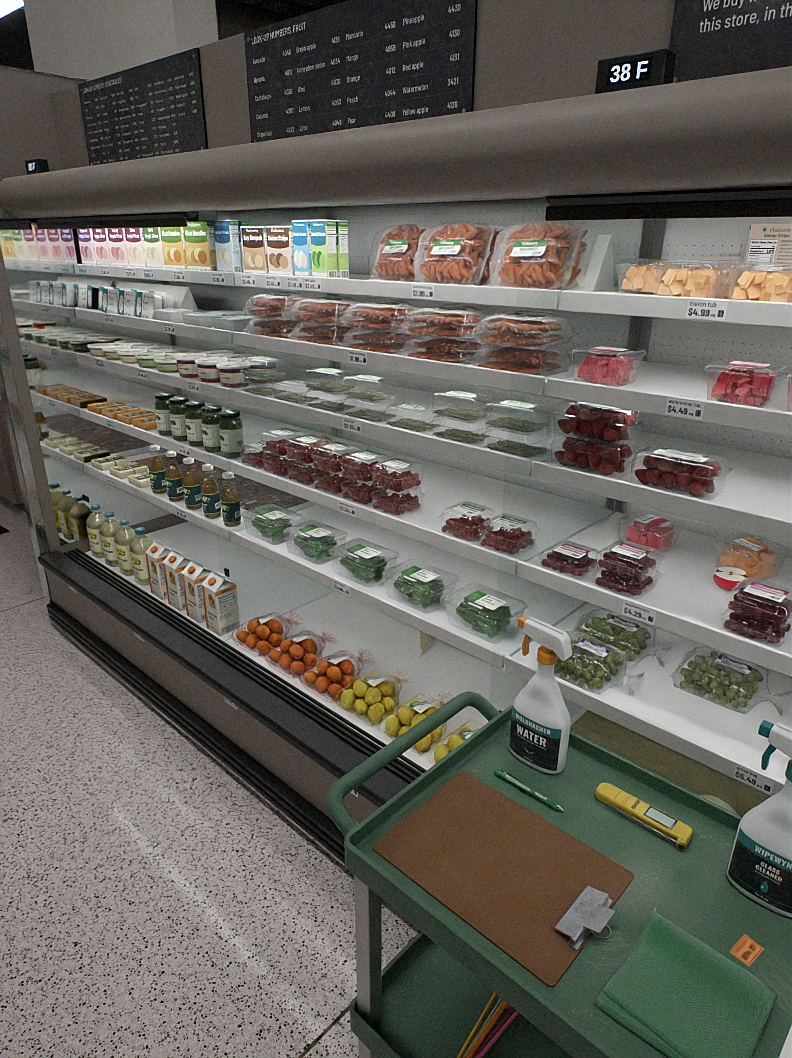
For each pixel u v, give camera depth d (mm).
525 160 1213
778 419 1261
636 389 1503
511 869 1016
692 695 1648
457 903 963
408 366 1833
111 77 2454
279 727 2114
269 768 2282
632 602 1510
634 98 1080
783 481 1527
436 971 1267
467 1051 1127
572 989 856
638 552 1559
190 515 2708
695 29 1212
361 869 1009
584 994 850
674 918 947
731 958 894
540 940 913
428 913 922
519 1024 1182
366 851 1048
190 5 3060
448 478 2328
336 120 1815
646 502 1452
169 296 2762
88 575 3059
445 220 2173
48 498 3221
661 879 1005
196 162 1846
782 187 1070
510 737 1242
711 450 1753
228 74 2057
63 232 2964
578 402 1563
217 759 2503
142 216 2302
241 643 2652
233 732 2392
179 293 2821
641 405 1429
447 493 2188
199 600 2755
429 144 1334
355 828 1051
